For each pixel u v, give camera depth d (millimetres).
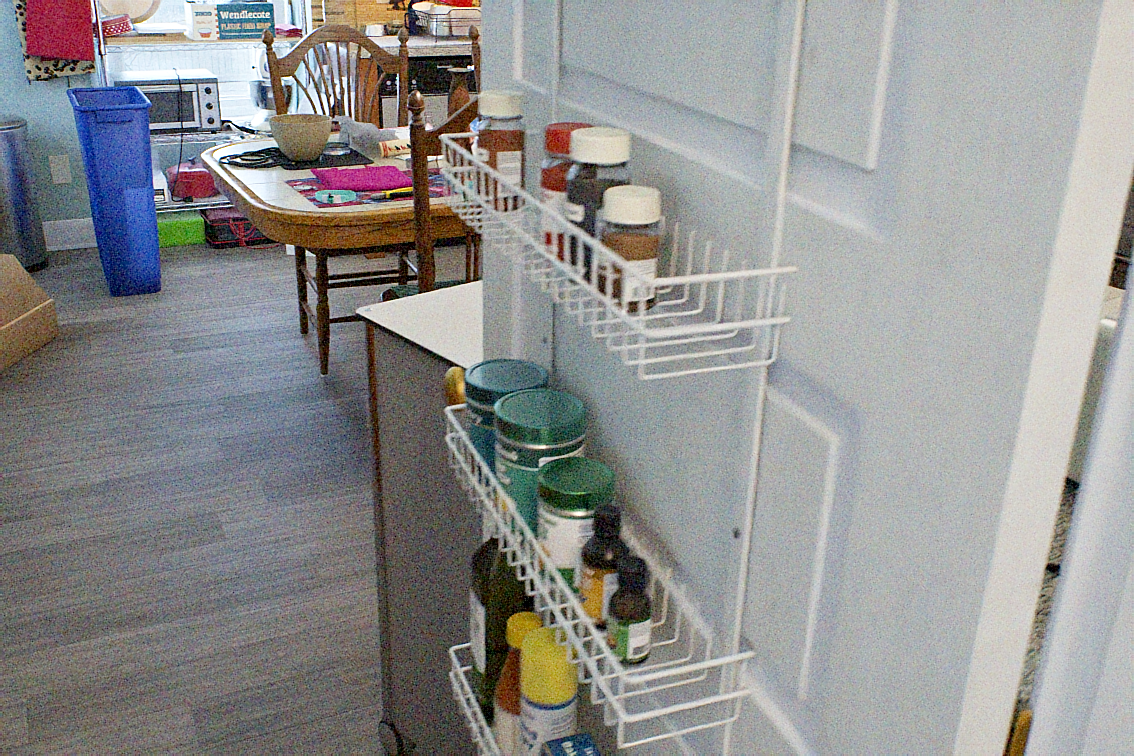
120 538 2772
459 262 5024
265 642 2393
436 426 1668
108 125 4206
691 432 850
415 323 1702
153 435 3314
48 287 4567
